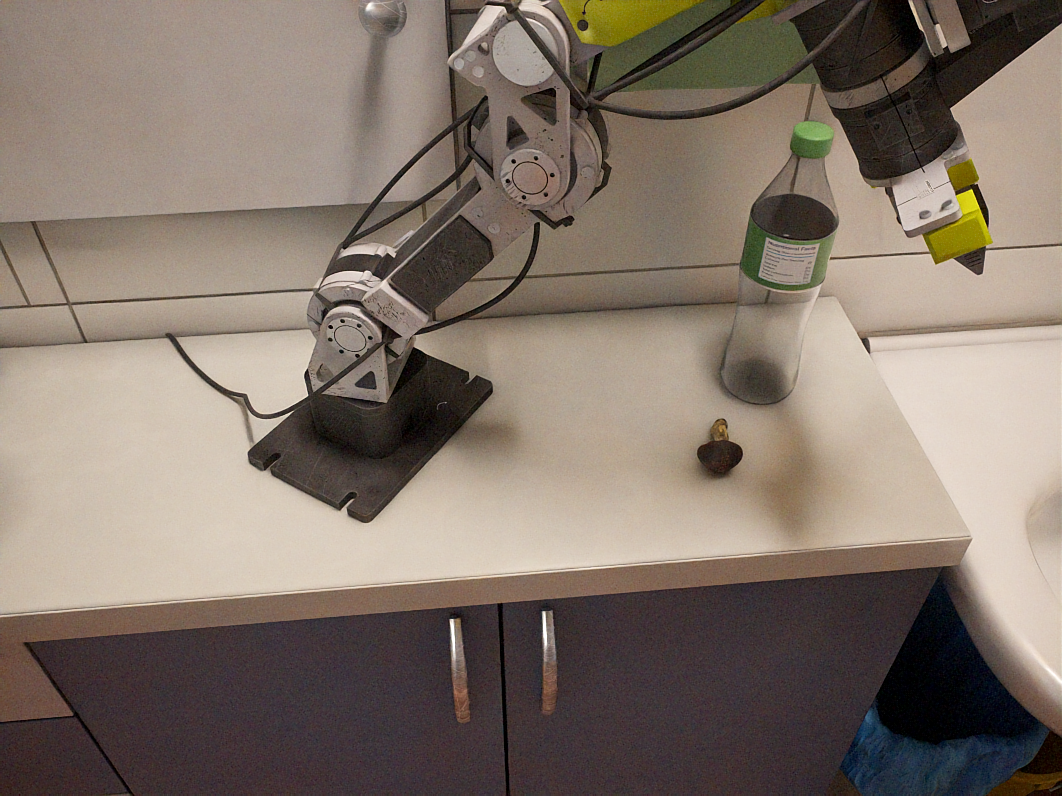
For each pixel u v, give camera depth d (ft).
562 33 1.580
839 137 2.605
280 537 2.273
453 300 2.872
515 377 2.706
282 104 2.337
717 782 3.221
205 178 2.457
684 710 2.832
